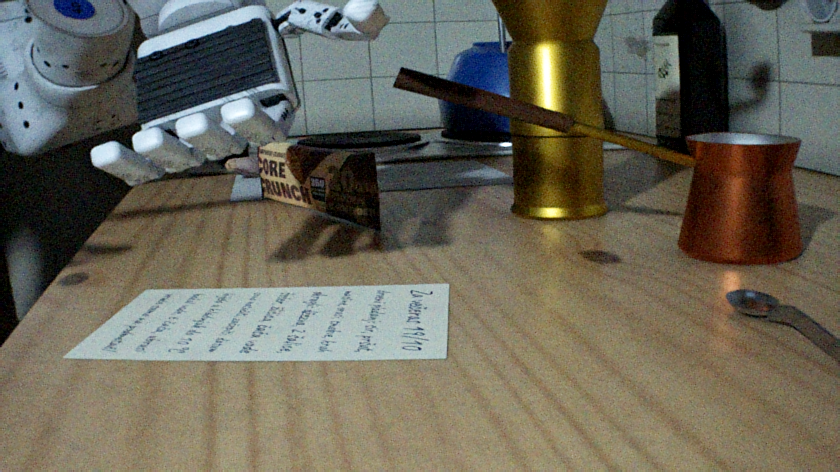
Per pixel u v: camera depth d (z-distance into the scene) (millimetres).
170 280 435
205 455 231
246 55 410
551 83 527
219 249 506
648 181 703
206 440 242
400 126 1293
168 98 407
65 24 524
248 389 283
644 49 1045
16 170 1202
